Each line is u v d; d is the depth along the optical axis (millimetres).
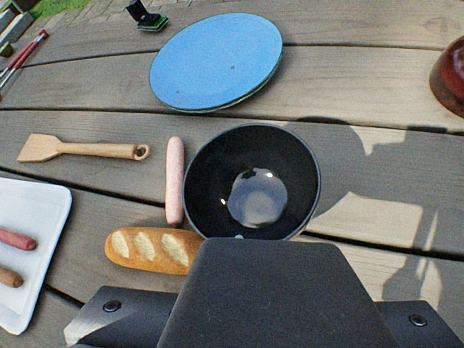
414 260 235
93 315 59
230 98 350
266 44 393
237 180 281
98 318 59
